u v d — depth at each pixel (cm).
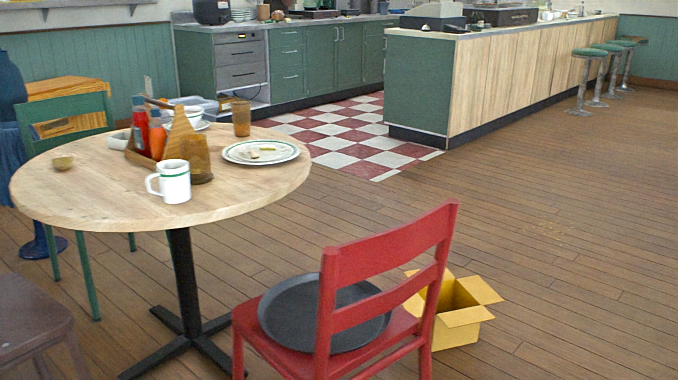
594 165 383.3
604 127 485.8
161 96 472.4
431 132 417.1
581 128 481.3
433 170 369.4
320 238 271.0
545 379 175.4
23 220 287.3
